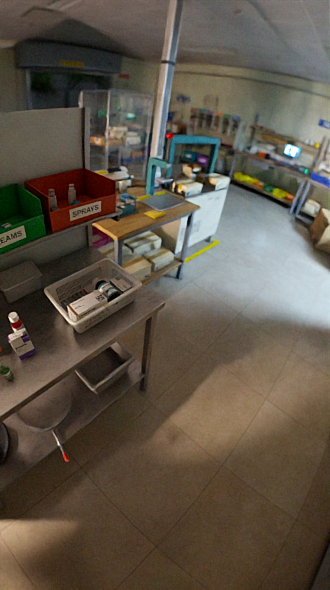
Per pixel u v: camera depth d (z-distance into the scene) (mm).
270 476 1184
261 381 1703
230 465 1231
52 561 722
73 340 775
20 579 621
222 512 1022
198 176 2295
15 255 893
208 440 1341
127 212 1641
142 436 1314
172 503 1043
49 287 821
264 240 3463
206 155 6174
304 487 1126
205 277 2553
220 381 1671
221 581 744
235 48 3050
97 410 1151
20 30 2449
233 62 4030
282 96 4119
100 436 1272
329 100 3545
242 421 1455
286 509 1030
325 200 4659
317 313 2387
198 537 915
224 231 3450
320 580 663
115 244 1509
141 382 1457
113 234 1424
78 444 1210
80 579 687
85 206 772
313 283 2817
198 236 2747
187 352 1826
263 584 725
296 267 3035
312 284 2795
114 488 1064
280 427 1435
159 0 1725
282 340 2037
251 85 4401
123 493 1052
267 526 960
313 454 1289
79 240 1132
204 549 868
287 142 4609
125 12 2095
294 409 1543
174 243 2488
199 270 2631
